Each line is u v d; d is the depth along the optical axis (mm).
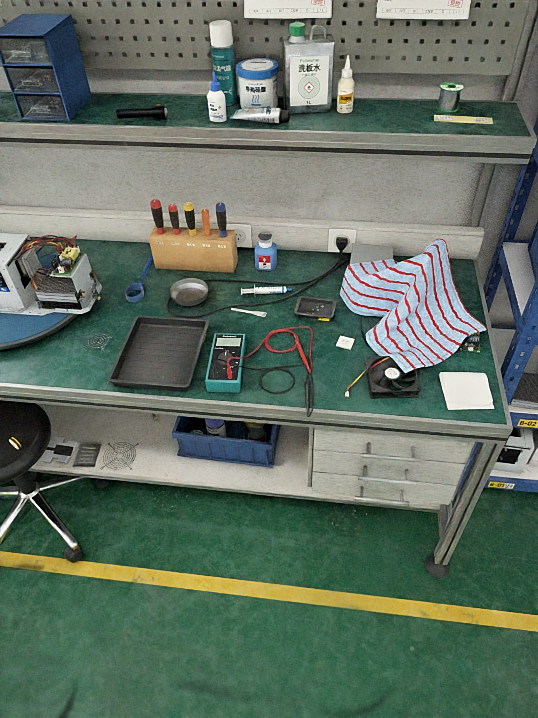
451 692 1601
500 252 1708
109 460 1931
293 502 2042
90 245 1833
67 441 1993
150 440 1985
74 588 1843
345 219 1777
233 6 1384
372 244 1721
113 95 1501
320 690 1614
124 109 1368
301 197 1741
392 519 1983
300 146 1334
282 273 1698
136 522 2003
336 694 1606
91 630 1748
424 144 1292
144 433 2008
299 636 1719
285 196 1746
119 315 1582
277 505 2035
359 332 1505
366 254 1600
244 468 1892
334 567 1867
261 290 1616
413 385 1334
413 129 1301
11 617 1783
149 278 1699
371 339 1468
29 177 1817
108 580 1858
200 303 1609
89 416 2070
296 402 1340
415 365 1374
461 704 1580
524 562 1861
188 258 1686
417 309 1472
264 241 1659
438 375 1388
